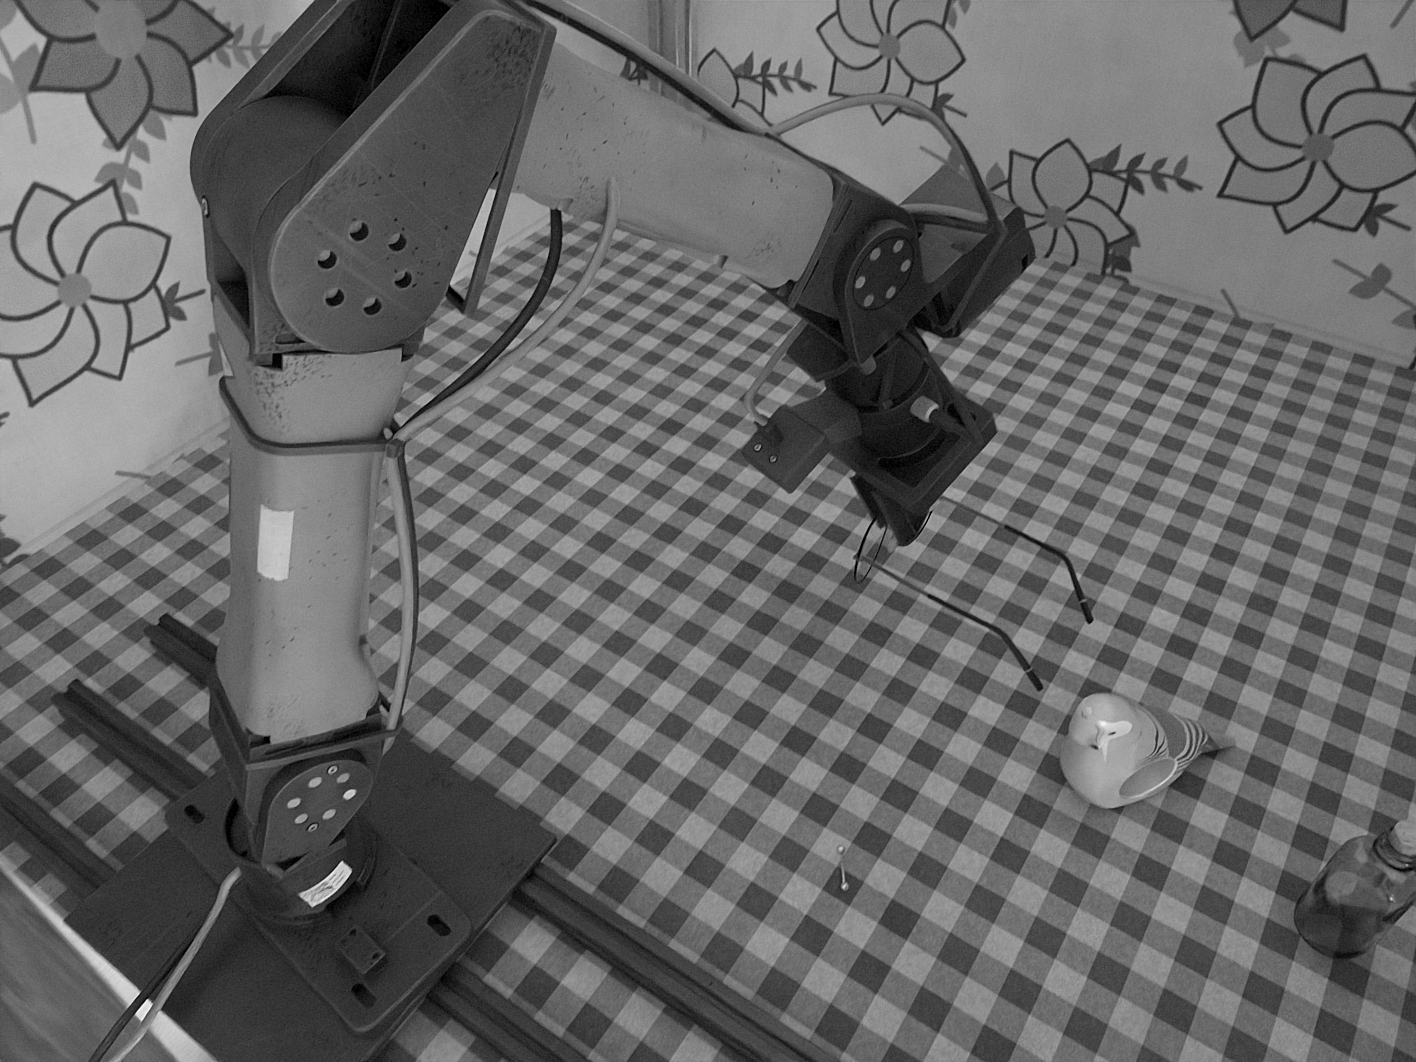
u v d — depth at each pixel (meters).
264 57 0.375
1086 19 0.954
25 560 0.806
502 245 1.115
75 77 0.702
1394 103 0.861
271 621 0.441
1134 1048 0.556
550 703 0.712
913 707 0.709
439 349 0.997
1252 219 0.973
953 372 0.970
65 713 0.689
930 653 0.741
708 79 1.213
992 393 0.948
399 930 0.564
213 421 0.900
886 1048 0.556
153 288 0.807
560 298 1.058
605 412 0.930
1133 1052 0.554
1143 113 0.973
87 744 0.690
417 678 0.727
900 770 0.674
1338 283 0.964
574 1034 0.561
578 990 0.578
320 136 0.351
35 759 0.682
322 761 0.489
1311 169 0.923
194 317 0.846
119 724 0.676
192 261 0.825
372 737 0.502
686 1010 0.562
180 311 0.834
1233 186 0.966
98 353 0.791
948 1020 0.566
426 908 0.572
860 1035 0.561
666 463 0.882
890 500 0.689
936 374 0.564
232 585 0.464
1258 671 0.729
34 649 0.745
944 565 0.800
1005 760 0.679
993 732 0.694
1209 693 0.716
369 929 0.564
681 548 0.813
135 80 0.735
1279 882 0.621
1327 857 0.632
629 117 0.395
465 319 1.032
